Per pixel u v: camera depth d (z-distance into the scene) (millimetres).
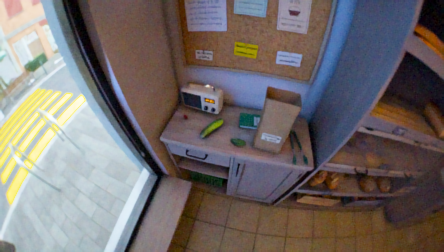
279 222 1214
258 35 657
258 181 985
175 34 769
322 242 992
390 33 227
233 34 688
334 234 1016
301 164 699
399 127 351
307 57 653
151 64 709
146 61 665
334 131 597
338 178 890
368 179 824
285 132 623
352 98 476
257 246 1078
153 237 814
